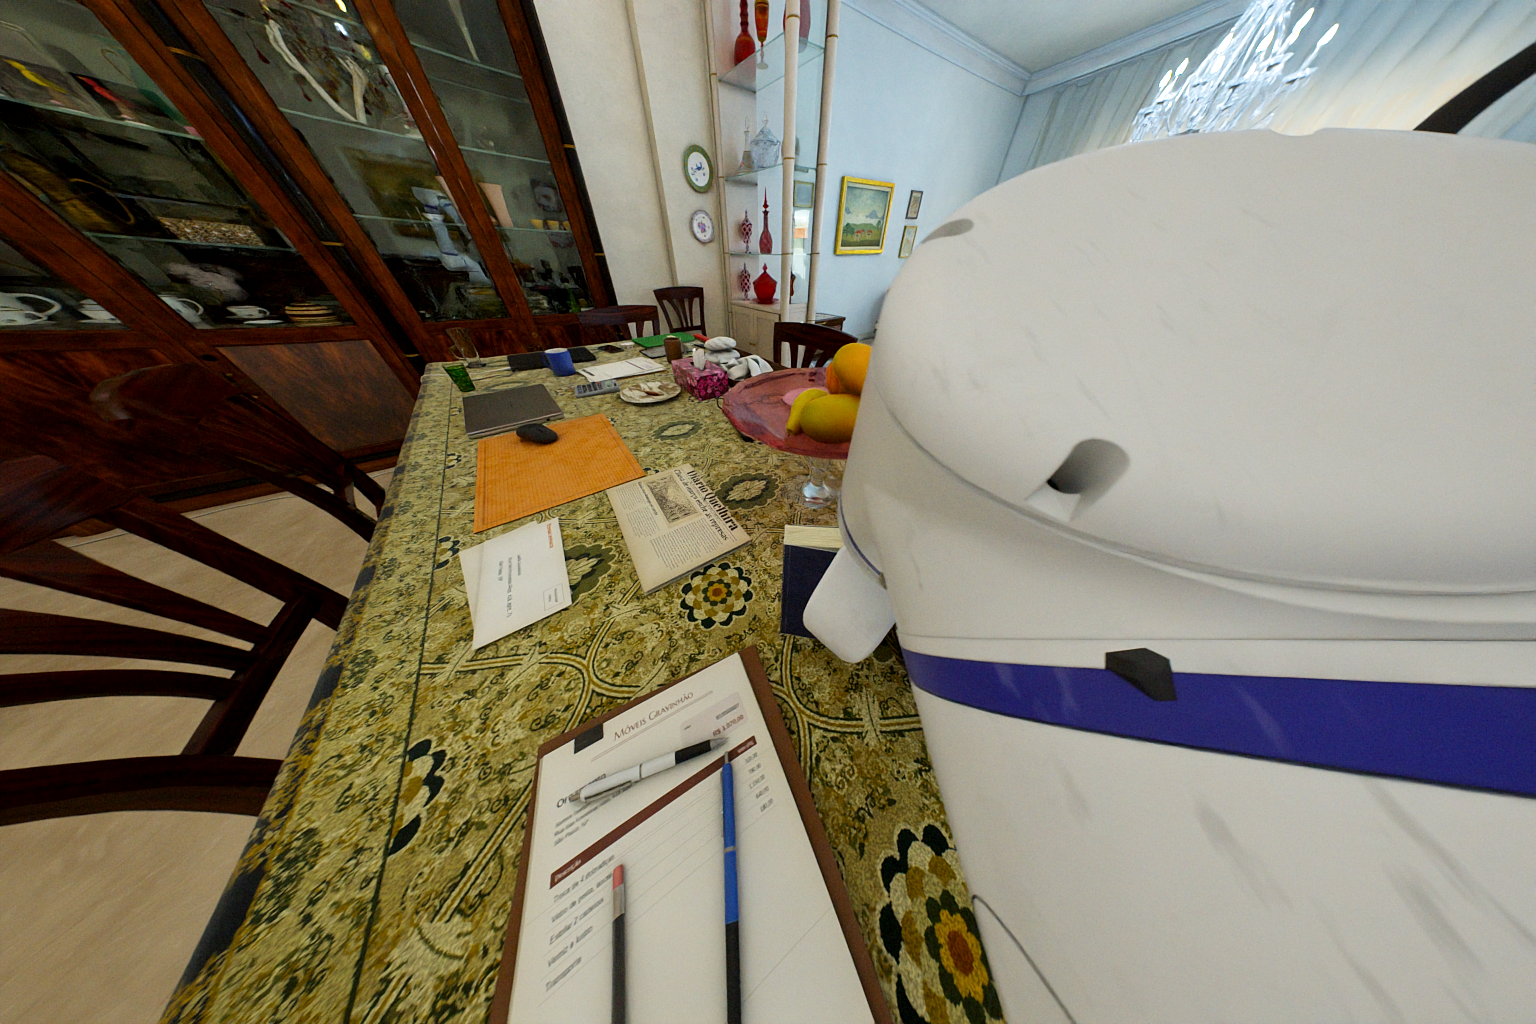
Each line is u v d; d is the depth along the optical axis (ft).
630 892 0.837
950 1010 0.762
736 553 1.775
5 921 2.635
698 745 1.031
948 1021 0.753
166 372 2.825
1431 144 0.195
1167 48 13.304
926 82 12.376
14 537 1.670
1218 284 0.180
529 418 3.054
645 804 0.952
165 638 1.760
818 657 1.323
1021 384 0.173
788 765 1.026
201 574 4.814
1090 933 0.165
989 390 0.176
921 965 0.797
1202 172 0.213
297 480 2.742
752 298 11.031
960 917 0.846
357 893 0.903
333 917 0.878
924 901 0.861
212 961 0.849
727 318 11.097
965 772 0.222
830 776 1.036
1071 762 0.172
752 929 0.794
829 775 1.038
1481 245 0.168
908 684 1.245
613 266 8.902
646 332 10.167
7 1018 2.363
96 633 1.640
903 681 1.253
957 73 13.058
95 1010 2.331
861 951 0.784
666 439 2.858
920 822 0.963
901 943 0.816
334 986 0.812
